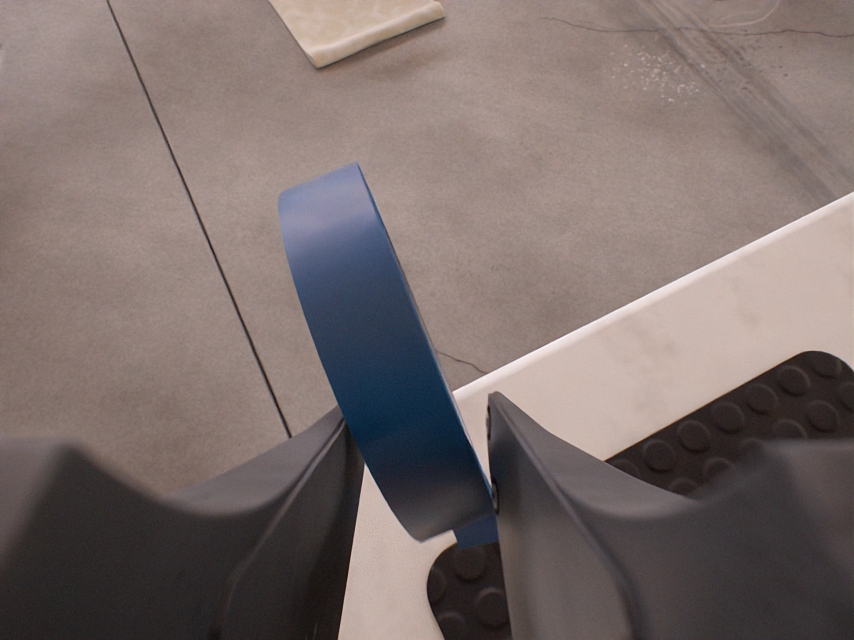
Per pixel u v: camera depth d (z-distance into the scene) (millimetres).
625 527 55
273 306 1257
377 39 1578
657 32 1597
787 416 387
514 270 1288
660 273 1281
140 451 1129
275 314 1249
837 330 415
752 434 382
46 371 1200
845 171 1392
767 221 1335
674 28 1603
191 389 1180
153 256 1314
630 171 1399
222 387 1181
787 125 1454
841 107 1476
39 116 1493
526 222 1341
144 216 1360
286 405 1164
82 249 1324
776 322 419
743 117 1466
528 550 97
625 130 1453
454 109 1488
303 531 82
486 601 342
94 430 1147
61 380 1192
